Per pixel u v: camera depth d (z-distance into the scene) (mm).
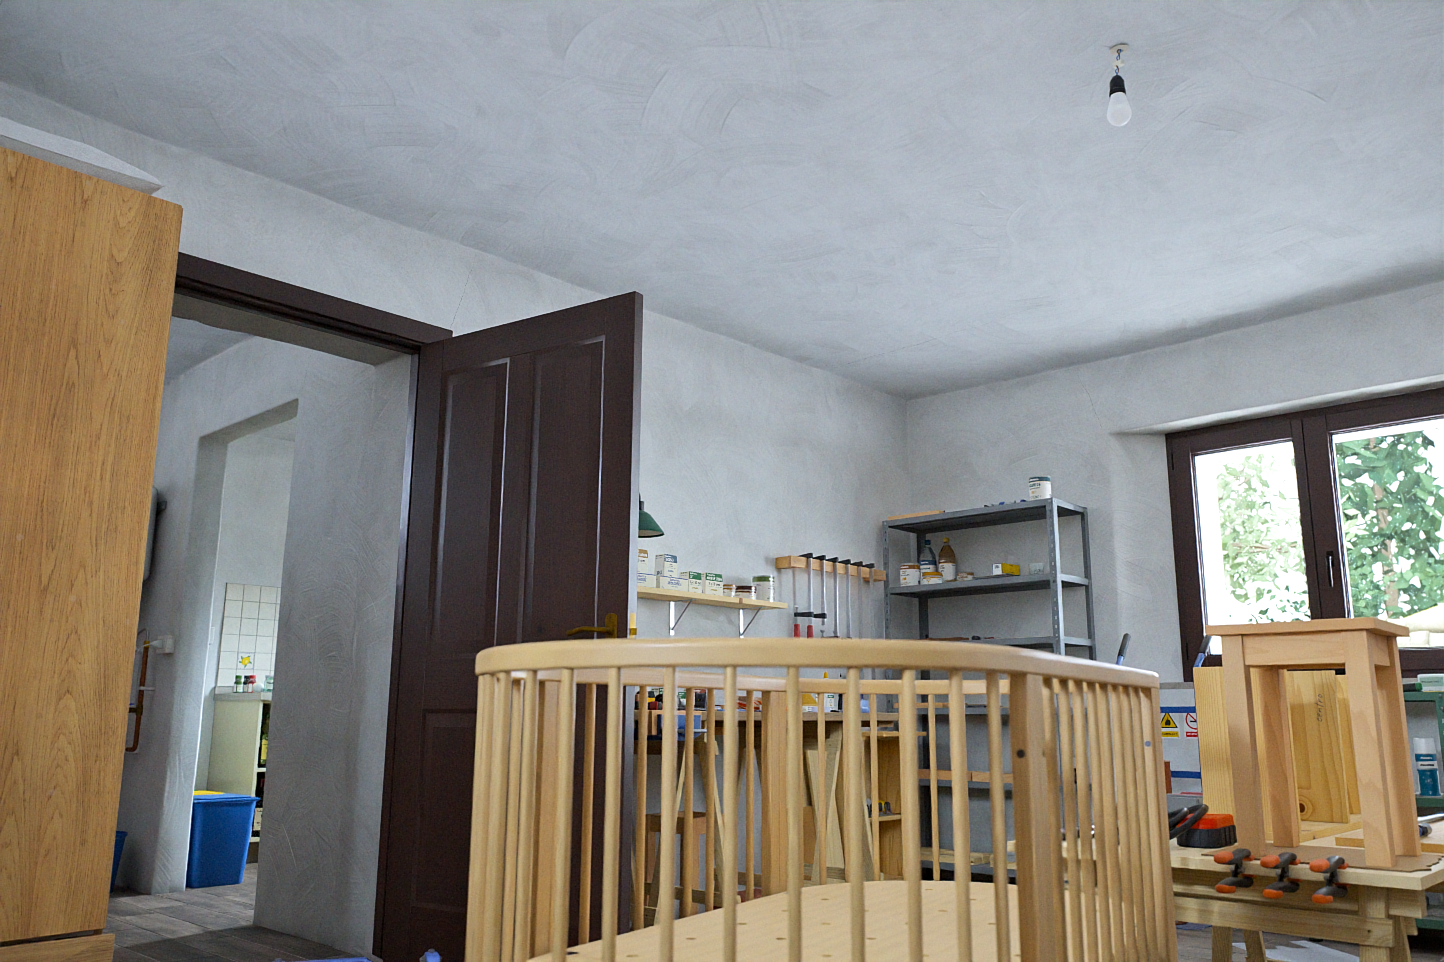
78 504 2524
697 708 3707
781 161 3458
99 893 2453
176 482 5500
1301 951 3878
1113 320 4834
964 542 5753
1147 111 3169
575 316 3515
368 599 4041
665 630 4592
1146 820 1765
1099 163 3462
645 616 4522
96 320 2605
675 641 1164
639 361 3374
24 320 2491
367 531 4124
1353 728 2065
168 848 5046
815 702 4468
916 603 5896
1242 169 3508
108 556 2557
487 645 3484
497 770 1287
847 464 5658
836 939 1708
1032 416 5589
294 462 4647
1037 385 5598
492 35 2833
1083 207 3761
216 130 3302
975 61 2942
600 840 3113
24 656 2405
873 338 5118
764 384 5267
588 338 3469
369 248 3831
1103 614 5187
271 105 3165
